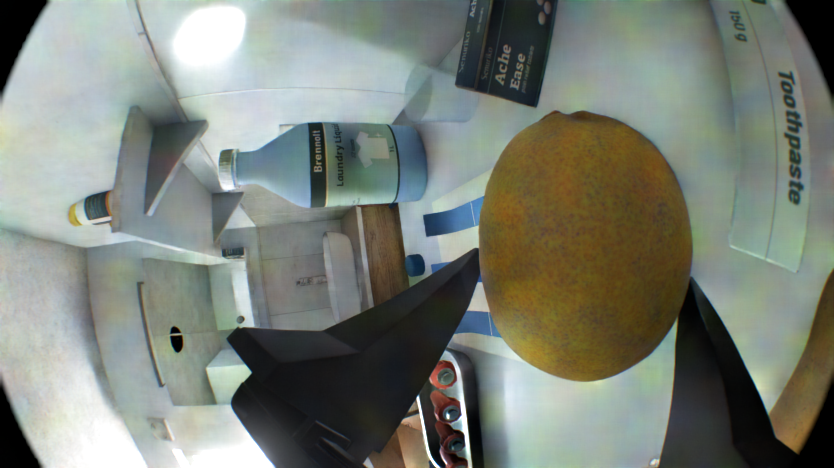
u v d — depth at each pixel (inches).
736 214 2.02
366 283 44.72
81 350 21.97
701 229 3.42
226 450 40.44
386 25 10.15
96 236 27.00
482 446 10.72
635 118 4.45
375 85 15.13
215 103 12.35
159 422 32.95
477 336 10.78
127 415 29.08
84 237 24.61
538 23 5.43
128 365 33.18
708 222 3.25
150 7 3.95
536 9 5.15
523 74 6.21
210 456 39.74
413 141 13.13
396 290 47.10
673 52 3.00
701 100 2.83
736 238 2.04
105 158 11.34
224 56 9.07
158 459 29.85
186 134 12.85
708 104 2.71
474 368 11.30
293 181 10.78
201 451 38.96
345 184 11.66
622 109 4.69
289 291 53.82
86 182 12.19
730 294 2.75
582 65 5.31
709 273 3.26
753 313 2.14
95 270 31.91
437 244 13.34
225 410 43.05
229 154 9.81
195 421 38.82
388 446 52.96
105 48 3.93
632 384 4.81
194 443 36.98
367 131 12.34
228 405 43.66
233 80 11.07
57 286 18.14
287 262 54.40
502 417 9.57
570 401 6.61
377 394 2.79
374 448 2.93
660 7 2.70
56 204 10.96
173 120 12.20
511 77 6.14
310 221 57.08
